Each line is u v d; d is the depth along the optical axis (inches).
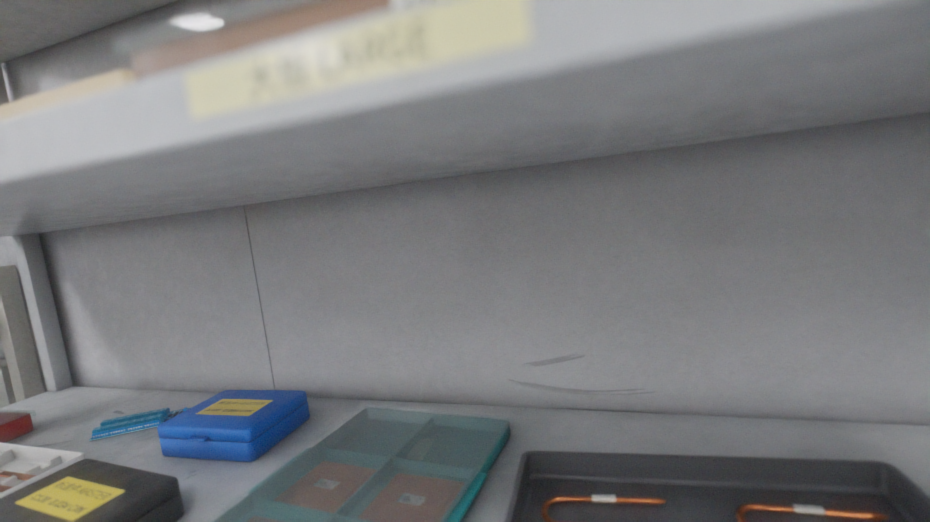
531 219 26.98
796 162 22.30
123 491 20.22
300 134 9.01
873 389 22.68
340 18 9.30
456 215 28.48
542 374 28.21
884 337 22.21
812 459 18.28
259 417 26.48
